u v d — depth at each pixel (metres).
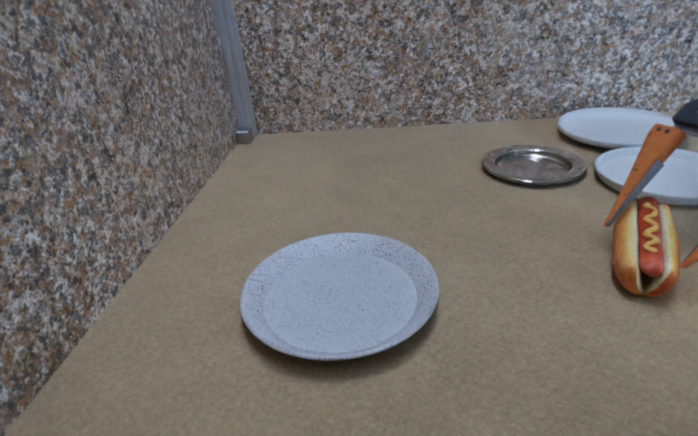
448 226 0.579
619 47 0.835
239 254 0.562
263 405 0.362
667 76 0.855
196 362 0.408
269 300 0.462
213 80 0.813
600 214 0.574
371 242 0.524
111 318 0.473
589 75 0.864
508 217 0.586
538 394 0.350
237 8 0.851
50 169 0.415
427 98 0.911
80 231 0.453
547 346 0.391
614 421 0.325
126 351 0.428
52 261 0.414
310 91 0.922
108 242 0.497
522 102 0.900
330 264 0.510
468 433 0.326
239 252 0.566
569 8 0.809
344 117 0.944
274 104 0.942
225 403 0.366
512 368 0.374
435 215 0.606
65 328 0.427
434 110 0.922
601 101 0.888
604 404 0.338
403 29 0.847
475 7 0.819
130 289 0.516
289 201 0.680
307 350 0.397
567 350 0.386
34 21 0.402
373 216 0.618
